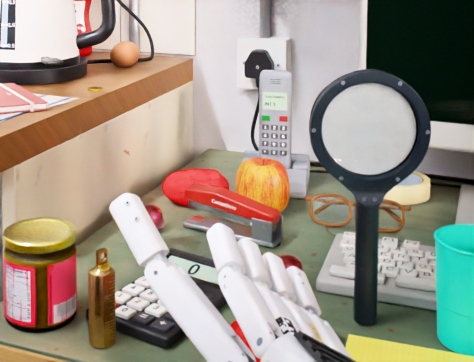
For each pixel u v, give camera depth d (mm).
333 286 824
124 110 1138
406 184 1171
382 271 836
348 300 814
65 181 988
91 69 1274
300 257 922
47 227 783
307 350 330
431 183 1186
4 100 981
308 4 1319
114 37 1465
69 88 1118
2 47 1148
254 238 956
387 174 752
